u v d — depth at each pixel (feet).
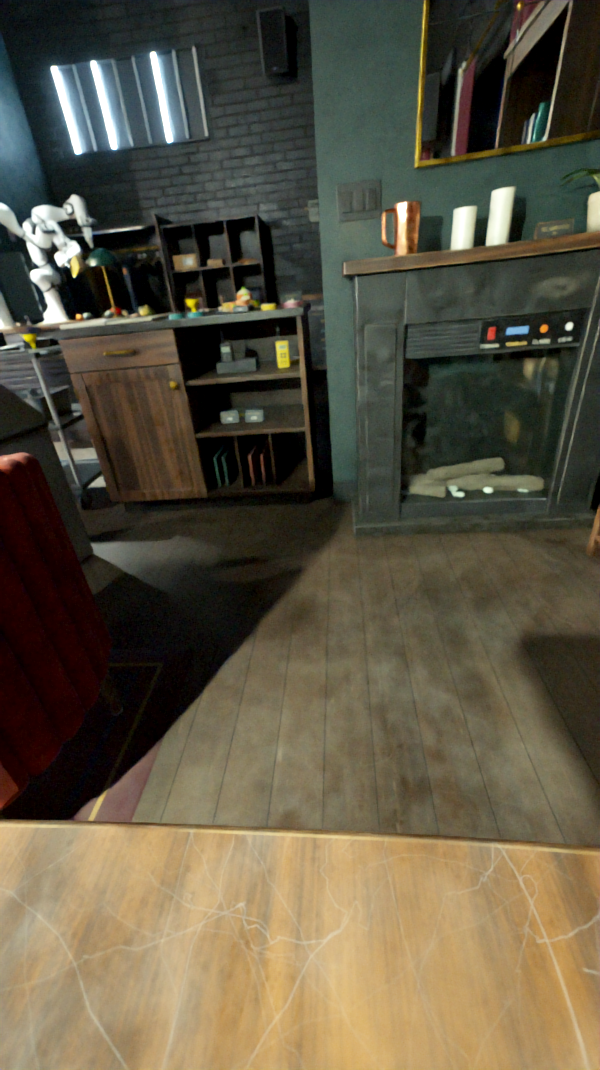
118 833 0.708
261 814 3.019
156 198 14.611
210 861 0.660
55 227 10.078
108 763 3.446
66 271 14.455
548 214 5.144
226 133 13.648
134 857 0.675
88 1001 0.549
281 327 7.248
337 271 5.598
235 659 4.335
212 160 13.995
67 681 2.807
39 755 2.628
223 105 13.347
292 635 4.565
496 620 4.478
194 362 6.729
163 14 12.587
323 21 4.552
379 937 0.570
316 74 4.733
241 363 6.551
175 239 14.974
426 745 3.353
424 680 3.897
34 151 14.082
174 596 5.352
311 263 15.154
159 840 0.692
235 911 0.606
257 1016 0.523
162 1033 0.520
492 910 0.584
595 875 0.609
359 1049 0.496
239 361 6.541
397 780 3.139
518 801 2.948
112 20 12.743
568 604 4.589
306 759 3.342
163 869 0.657
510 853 0.636
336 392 6.360
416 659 4.121
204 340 7.273
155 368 6.178
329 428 11.023
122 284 15.980
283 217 14.566
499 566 5.287
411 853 0.645
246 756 3.409
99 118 13.735
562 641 4.149
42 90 13.596
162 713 3.820
